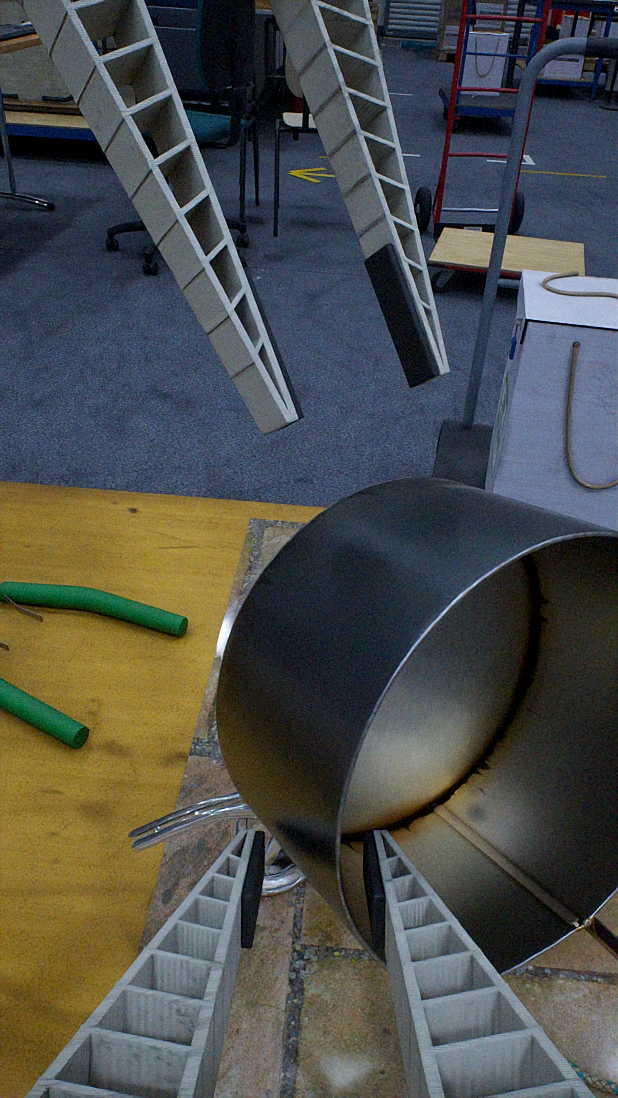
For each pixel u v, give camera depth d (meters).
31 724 0.370
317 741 0.140
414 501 0.170
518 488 1.417
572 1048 0.274
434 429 2.247
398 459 2.102
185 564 0.478
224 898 0.141
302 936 0.300
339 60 0.182
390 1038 0.273
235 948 0.127
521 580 0.219
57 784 0.349
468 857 0.206
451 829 0.216
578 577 0.203
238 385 0.164
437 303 3.075
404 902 0.131
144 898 0.309
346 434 2.197
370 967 0.292
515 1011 0.099
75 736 0.358
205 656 0.417
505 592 0.217
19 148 4.918
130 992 0.103
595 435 1.331
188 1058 0.089
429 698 0.213
